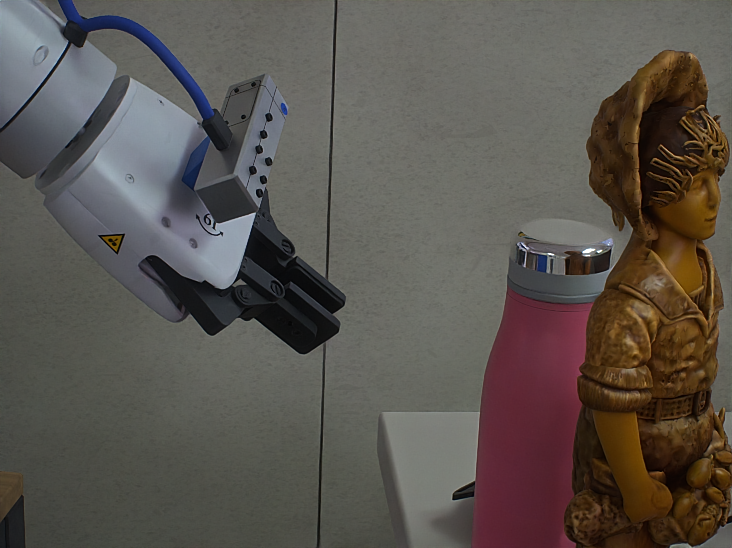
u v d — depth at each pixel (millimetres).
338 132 1643
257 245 854
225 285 788
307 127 1639
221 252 791
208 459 1756
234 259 797
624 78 1651
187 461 1755
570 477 785
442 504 967
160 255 775
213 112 758
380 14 1606
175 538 1786
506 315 787
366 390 1745
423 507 962
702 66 1655
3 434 1724
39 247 1656
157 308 799
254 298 814
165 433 1741
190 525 1782
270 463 1765
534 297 766
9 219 1643
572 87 1650
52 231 1652
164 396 1726
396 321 1721
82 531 1772
